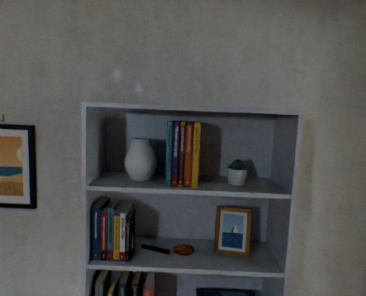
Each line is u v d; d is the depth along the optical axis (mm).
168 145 1113
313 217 1425
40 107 1381
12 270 1479
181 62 1347
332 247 1441
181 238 1408
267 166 1364
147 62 1349
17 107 1382
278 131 1276
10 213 1444
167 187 1125
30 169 1393
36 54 1352
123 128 1353
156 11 1323
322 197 1412
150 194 1387
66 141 1398
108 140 1360
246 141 1352
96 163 1218
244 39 1332
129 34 1336
